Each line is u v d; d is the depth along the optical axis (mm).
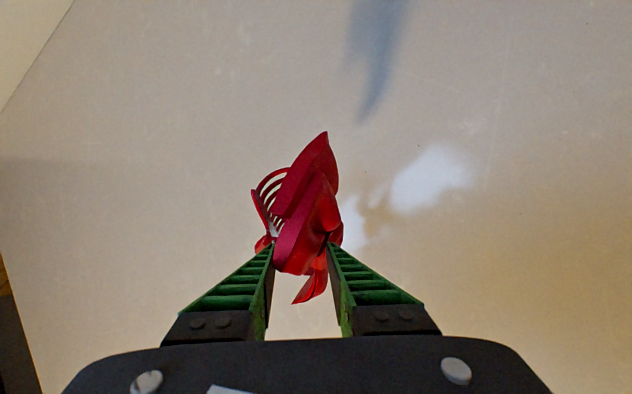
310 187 144
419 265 348
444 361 57
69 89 637
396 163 359
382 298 98
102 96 591
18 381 2077
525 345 306
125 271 562
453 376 54
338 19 389
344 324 104
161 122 523
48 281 670
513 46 310
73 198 631
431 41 343
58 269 653
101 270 591
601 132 282
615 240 277
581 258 288
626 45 274
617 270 277
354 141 380
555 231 296
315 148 154
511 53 311
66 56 642
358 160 378
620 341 276
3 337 2166
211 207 476
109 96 582
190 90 495
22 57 674
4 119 753
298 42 413
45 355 674
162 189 522
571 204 291
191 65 494
